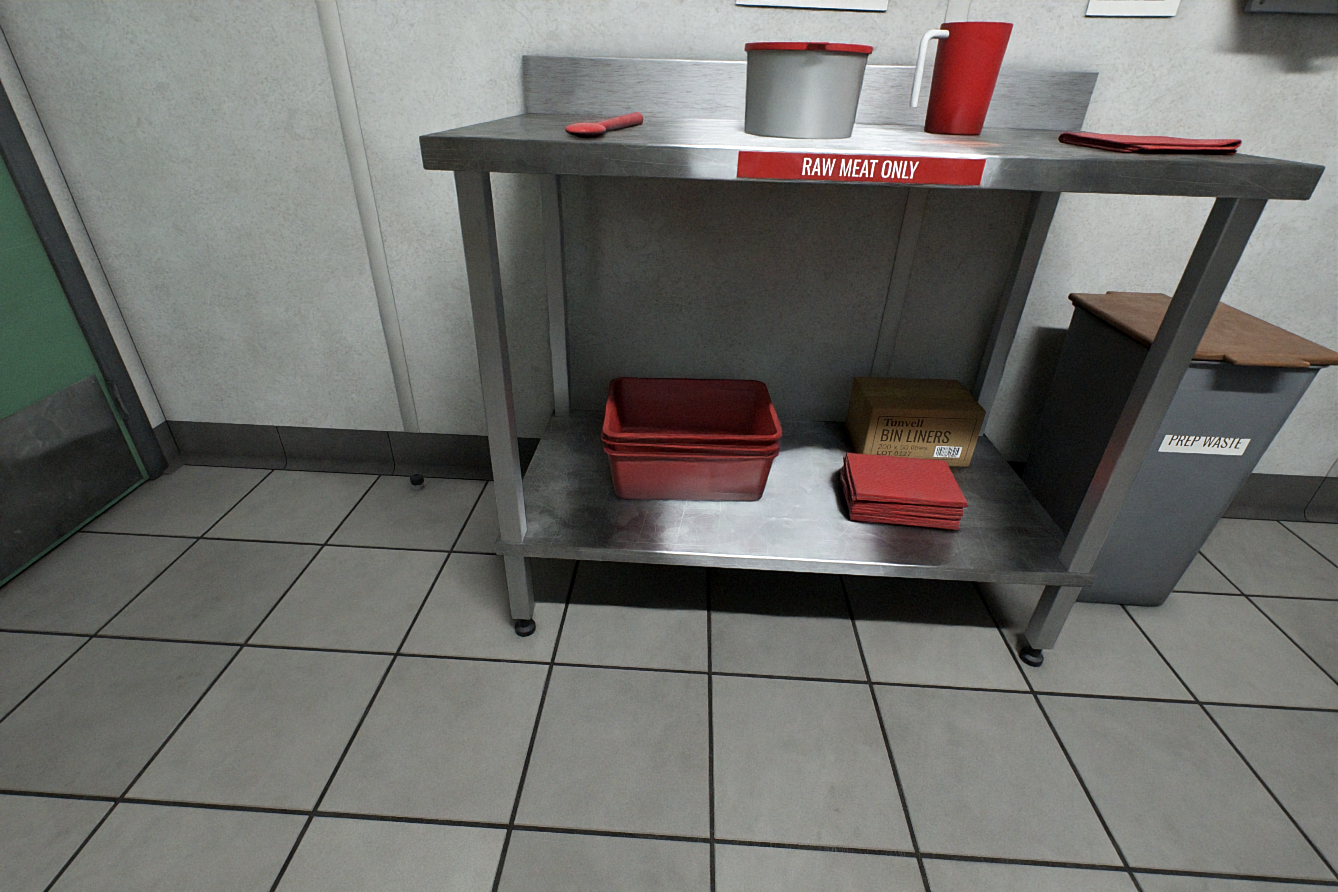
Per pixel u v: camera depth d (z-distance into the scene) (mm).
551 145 780
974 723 1104
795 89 1223
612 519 1193
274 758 1016
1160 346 907
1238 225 805
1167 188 768
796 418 1609
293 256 1466
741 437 1155
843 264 1410
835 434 1501
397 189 1379
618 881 874
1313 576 1464
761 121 1223
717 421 1405
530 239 1418
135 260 1491
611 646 1232
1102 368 1231
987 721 1109
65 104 1329
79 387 1465
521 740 1054
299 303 1524
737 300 1464
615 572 1416
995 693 1160
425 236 1427
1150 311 1229
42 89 1316
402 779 991
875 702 1139
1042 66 1205
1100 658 1238
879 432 1347
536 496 1251
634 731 1074
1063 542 1167
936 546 1148
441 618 1284
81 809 939
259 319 1550
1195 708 1143
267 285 1505
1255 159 794
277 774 993
